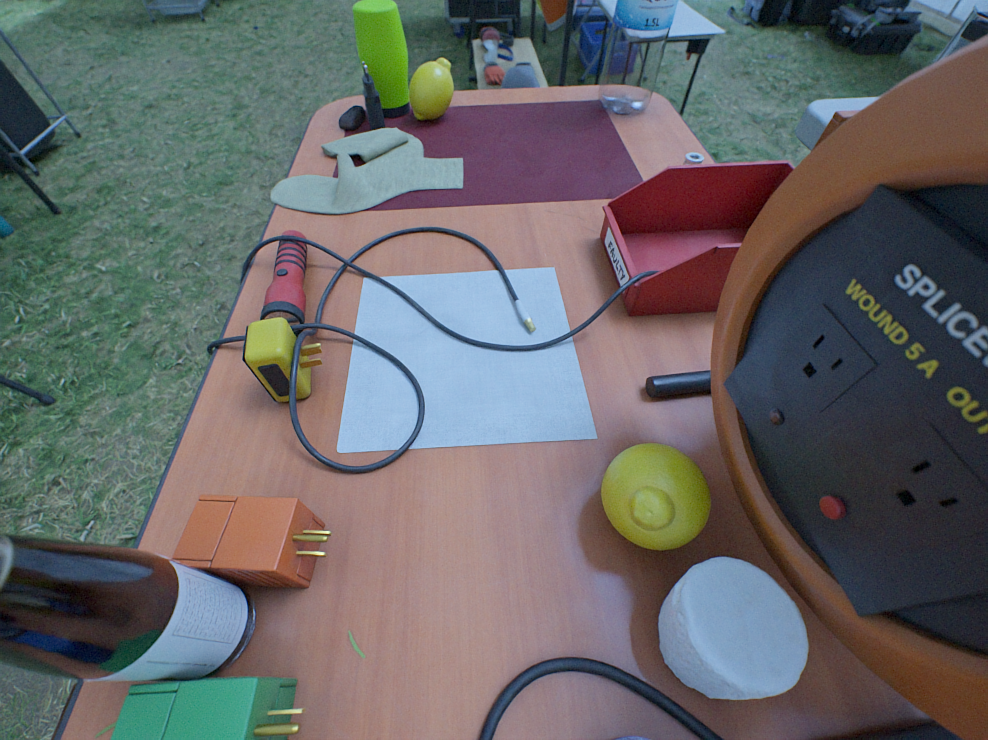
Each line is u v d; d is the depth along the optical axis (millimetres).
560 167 583
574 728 232
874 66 2664
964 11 2835
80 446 1170
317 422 349
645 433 338
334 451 333
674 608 224
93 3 3852
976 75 132
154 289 1547
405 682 245
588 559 283
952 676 145
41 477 1117
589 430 340
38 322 1456
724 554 284
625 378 371
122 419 1219
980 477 132
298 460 329
